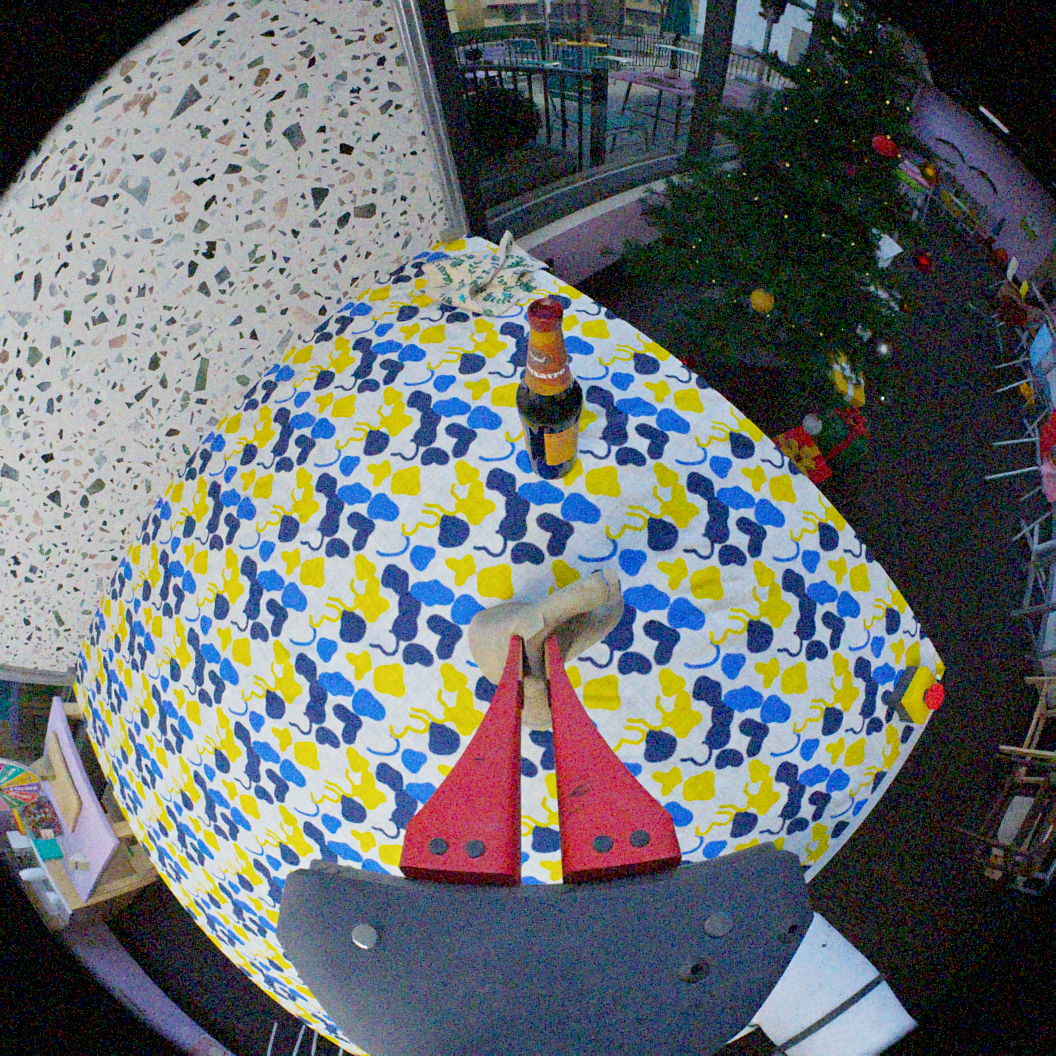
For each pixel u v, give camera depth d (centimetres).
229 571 52.2
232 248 38.0
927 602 107.7
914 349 139.9
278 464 56.2
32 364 17.4
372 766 43.9
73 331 22.3
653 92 264.8
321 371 60.4
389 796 42.7
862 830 86.4
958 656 98.8
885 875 74.6
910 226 38.9
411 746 44.4
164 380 44.0
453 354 58.7
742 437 52.0
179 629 50.2
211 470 57.5
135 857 72.8
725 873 5.2
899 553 114.5
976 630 99.7
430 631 48.1
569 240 110.6
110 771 42.1
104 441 38.8
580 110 97.9
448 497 52.5
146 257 26.5
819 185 44.3
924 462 122.9
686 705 43.7
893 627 42.8
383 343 60.7
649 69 333.8
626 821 7.1
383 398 57.5
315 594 50.3
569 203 104.0
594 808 7.6
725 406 53.5
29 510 27.1
